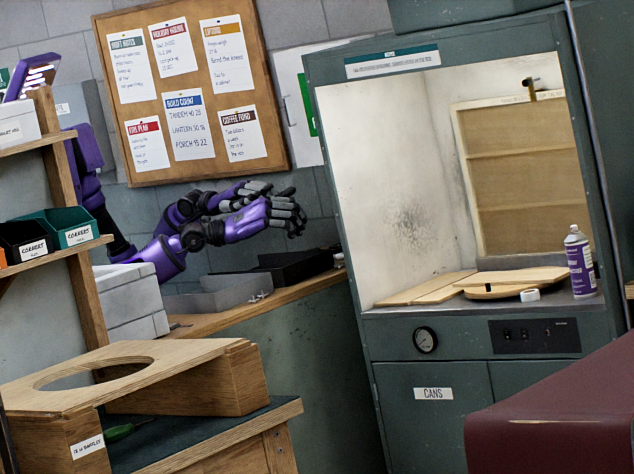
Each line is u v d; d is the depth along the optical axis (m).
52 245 4.313
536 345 4.815
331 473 5.536
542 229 5.274
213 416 4.150
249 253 6.543
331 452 5.541
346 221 5.247
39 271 4.532
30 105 4.365
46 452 3.801
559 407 2.562
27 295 4.502
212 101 6.477
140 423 4.195
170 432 4.086
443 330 5.046
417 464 5.236
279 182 6.349
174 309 5.526
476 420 2.626
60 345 4.561
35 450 3.827
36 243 4.281
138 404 4.331
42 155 4.563
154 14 6.585
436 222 5.522
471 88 5.403
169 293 6.910
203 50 6.447
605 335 4.638
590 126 4.570
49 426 3.770
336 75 5.111
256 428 4.064
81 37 6.924
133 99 6.777
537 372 4.834
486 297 4.968
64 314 4.576
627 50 4.736
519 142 5.260
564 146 5.145
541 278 4.931
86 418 3.779
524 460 2.564
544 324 4.778
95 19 6.815
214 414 4.142
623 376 2.646
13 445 3.670
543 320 4.778
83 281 4.565
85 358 4.307
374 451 5.674
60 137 4.405
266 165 6.359
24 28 7.158
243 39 6.291
